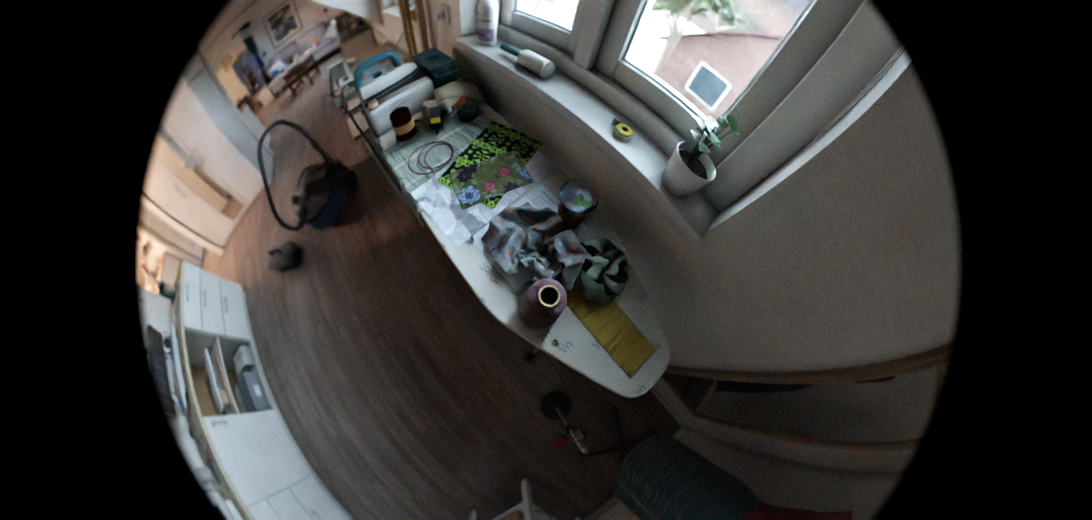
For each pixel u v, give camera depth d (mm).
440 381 1191
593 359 497
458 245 530
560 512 995
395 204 1472
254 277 1040
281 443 577
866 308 144
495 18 460
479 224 553
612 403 1286
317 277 1212
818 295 245
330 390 1005
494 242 518
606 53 425
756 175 326
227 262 939
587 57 442
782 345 365
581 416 1240
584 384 1304
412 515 815
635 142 474
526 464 1100
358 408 1021
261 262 1099
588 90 517
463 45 560
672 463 660
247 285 992
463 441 1095
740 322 465
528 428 1179
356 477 823
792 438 377
